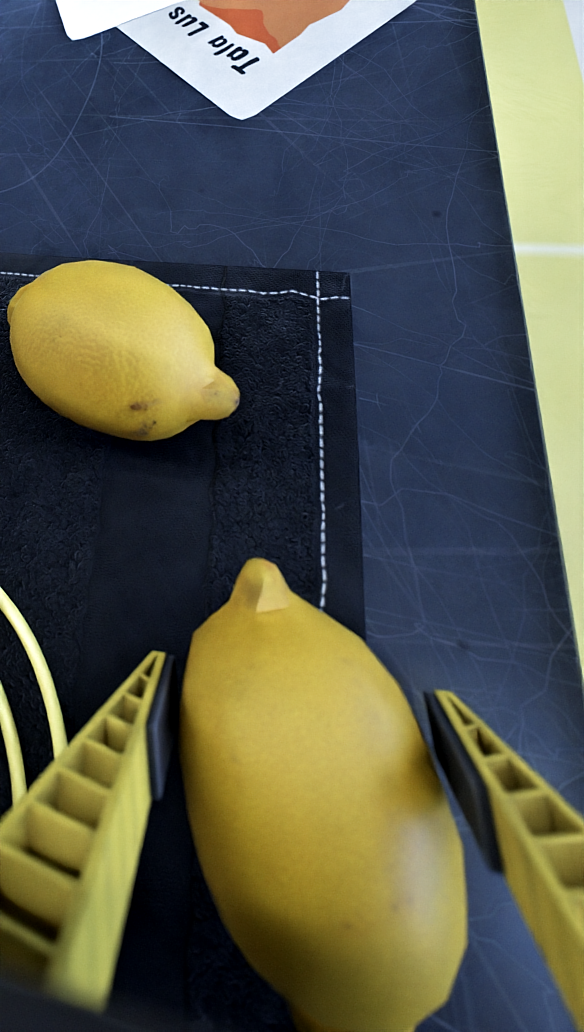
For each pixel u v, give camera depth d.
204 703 0.123
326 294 0.193
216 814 0.114
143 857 0.144
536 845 0.084
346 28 0.245
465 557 0.154
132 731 0.112
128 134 0.255
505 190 0.193
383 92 0.226
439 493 0.162
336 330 0.187
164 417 0.157
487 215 0.192
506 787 0.102
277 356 0.189
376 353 0.184
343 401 0.176
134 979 0.135
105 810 0.091
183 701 0.129
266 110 0.239
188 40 0.269
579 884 0.083
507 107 0.206
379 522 0.163
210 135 0.242
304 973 0.101
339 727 0.110
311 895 0.101
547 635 0.142
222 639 0.129
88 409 0.162
